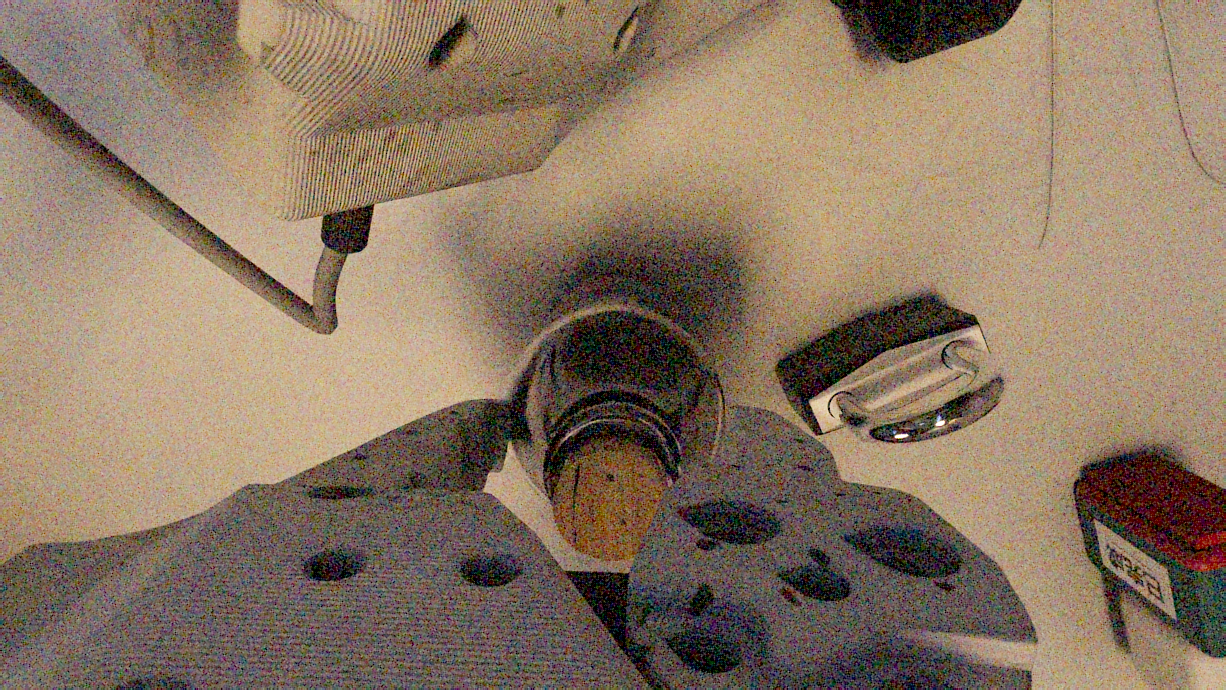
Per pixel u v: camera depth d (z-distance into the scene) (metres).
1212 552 0.157
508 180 0.182
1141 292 0.187
